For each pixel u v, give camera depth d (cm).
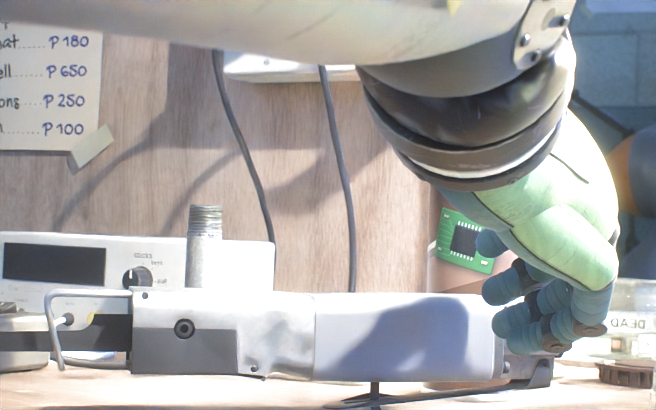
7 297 101.7
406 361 61.1
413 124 40.1
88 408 64.3
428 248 75.3
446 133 39.5
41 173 120.5
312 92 106.4
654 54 360.5
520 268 58.3
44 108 120.1
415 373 61.3
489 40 34.3
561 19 36.3
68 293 58.9
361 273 103.5
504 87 37.5
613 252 48.9
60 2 21.0
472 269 72.9
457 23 31.4
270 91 108.5
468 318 61.8
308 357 60.2
